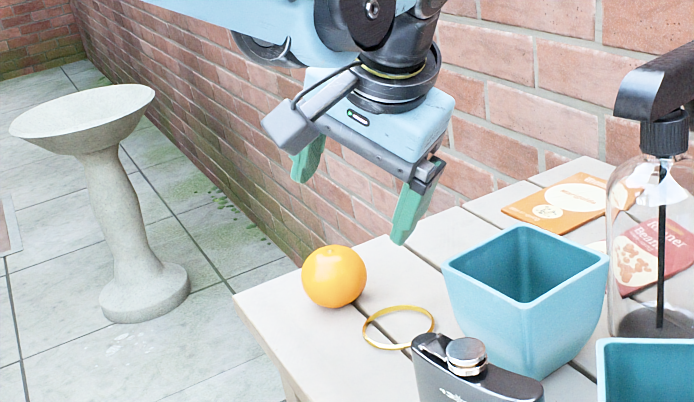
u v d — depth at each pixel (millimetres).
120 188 2086
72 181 3343
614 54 823
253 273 2313
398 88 470
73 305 2326
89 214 2966
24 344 2168
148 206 2936
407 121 490
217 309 2163
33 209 3121
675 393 448
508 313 506
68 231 2850
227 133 2545
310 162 604
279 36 345
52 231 2876
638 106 471
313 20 346
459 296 550
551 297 500
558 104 936
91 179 2064
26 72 5638
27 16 5520
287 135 445
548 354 526
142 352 2029
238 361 1919
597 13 825
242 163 2502
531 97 979
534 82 965
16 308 2373
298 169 600
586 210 765
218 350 1977
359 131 516
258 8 322
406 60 467
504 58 1000
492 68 1033
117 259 2180
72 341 2140
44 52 5651
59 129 2089
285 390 753
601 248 696
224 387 1831
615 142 865
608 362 449
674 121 487
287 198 2163
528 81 971
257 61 384
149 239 2662
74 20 5671
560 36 892
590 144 908
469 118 1136
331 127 531
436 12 451
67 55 5729
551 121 959
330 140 1692
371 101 484
